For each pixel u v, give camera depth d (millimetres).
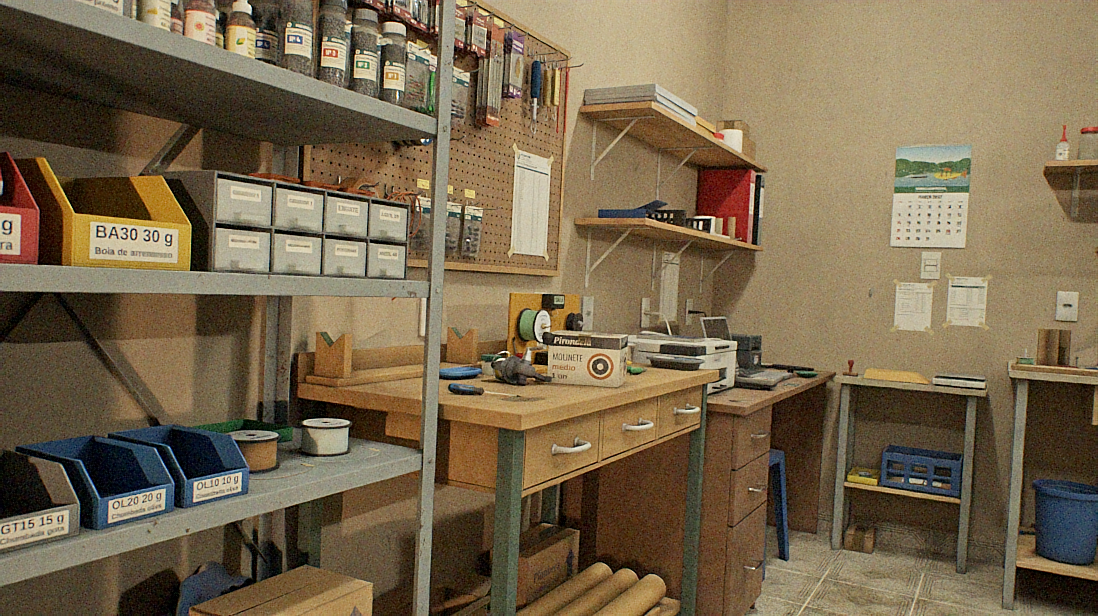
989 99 3520
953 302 3590
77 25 874
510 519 1467
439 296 1452
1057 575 3384
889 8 3708
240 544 1617
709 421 2535
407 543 2080
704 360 2385
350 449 1431
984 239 3532
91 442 1104
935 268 3618
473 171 2198
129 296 1381
